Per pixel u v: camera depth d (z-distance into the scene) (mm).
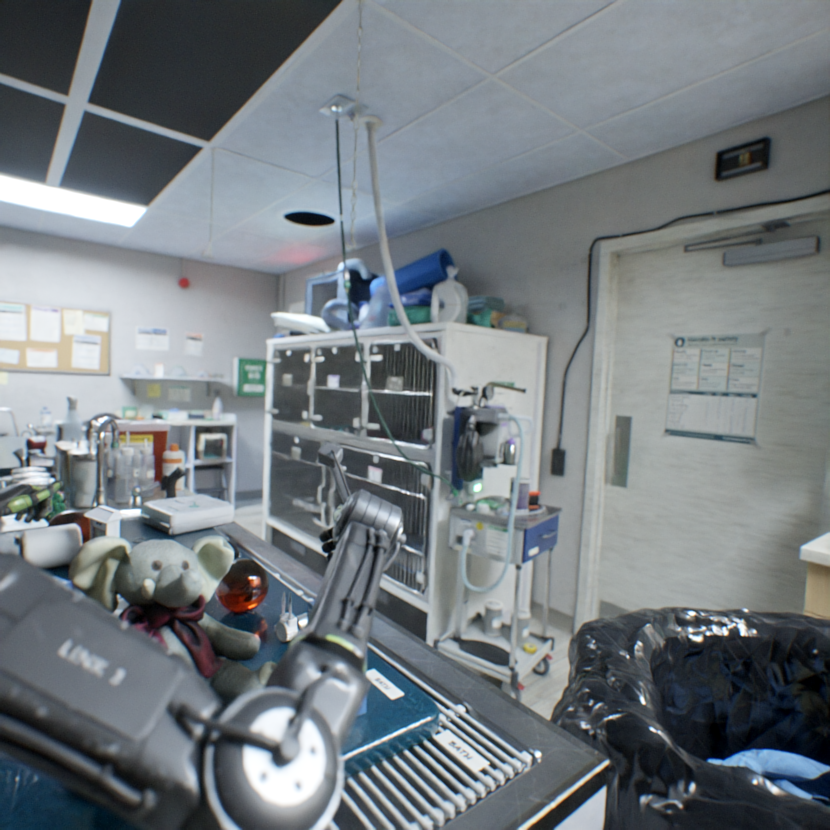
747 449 2251
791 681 909
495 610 2477
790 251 2087
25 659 294
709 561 2373
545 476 3005
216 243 4600
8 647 294
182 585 567
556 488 2945
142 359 5007
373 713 625
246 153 2726
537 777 571
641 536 2627
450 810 523
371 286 3626
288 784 302
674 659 936
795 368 2114
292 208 3551
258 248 4721
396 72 1957
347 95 2131
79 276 4634
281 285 5757
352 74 1983
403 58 1871
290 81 2048
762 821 522
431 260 3338
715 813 546
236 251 4864
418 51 1828
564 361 2902
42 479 1590
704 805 557
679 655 946
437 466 2542
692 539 2432
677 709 949
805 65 1823
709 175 2300
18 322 4380
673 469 2501
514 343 2799
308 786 307
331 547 765
